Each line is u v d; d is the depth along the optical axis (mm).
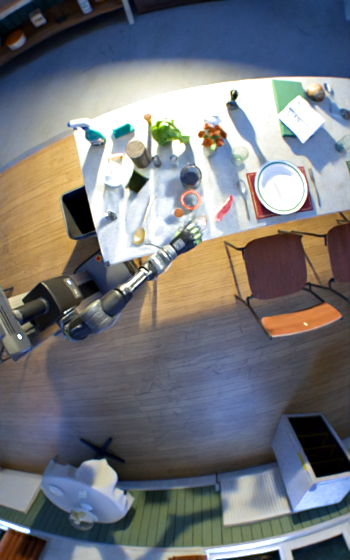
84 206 1598
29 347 597
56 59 1423
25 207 1767
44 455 2458
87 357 2036
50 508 2022
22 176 1705
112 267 1590
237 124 906
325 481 1224
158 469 2334
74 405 2184
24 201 1755
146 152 861
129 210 1025
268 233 1711
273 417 2075
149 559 1386
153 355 1986
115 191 1009
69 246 1823
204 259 1786
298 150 911
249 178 957
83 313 703
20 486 2283
